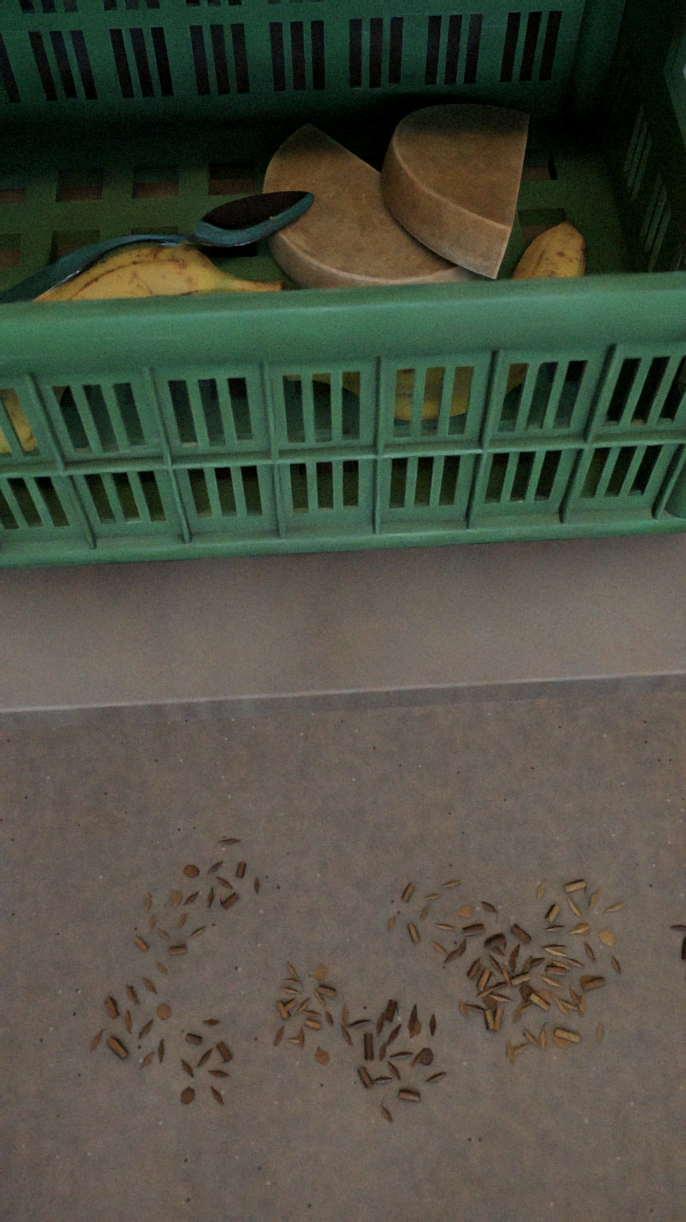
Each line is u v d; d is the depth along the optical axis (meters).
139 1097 0.555
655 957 0.586
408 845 0.615
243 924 0.595
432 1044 0.566
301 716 0.651
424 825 0.620
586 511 0.510
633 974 0.582
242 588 0.519
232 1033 0.569
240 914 0.597
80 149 0.642
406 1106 0.553
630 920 0.595
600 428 0.455
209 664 0.501
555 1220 0.529
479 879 0.606
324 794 0.629
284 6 0.586
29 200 0.622
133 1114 0.551
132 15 0.585
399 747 0.642
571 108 0.639
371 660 0.502
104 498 0.528
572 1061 0.562
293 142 0.606
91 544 0.497
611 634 0.508
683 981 0.581
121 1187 0.536
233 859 0.611
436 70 0.692
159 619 0.512
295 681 0.497
